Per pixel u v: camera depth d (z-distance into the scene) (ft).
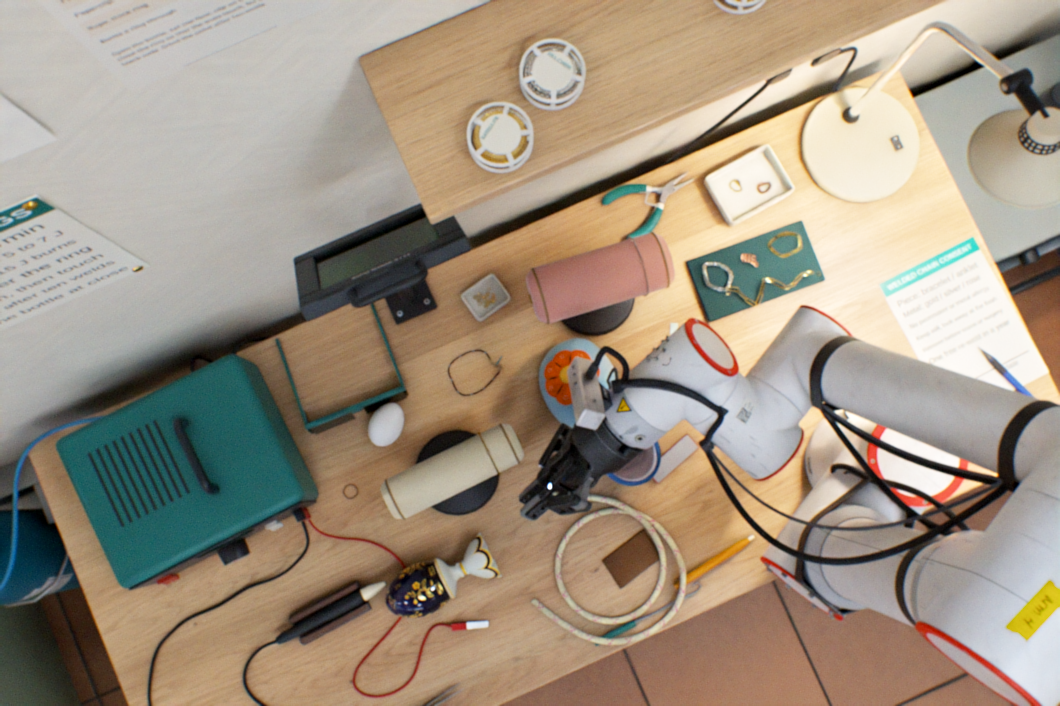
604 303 4.463
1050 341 7.410
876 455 4.142
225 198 3.326
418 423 4.847
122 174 2.852
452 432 4.805
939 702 7.163
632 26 2.785
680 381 3.849
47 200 2.808
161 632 4.751
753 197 4.942
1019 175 3.647
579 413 3.896
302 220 3.841
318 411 4.851
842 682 7.175
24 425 4.932
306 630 4.672
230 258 3.903
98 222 3.086
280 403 4.854
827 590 3.995
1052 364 7.393
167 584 4.643
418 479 4.372
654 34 2.783
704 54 2.778
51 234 2.998
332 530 4.798
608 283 4.401
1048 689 2.727
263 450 4.414
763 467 3.962
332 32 2.597
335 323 4.892
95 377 4.665
